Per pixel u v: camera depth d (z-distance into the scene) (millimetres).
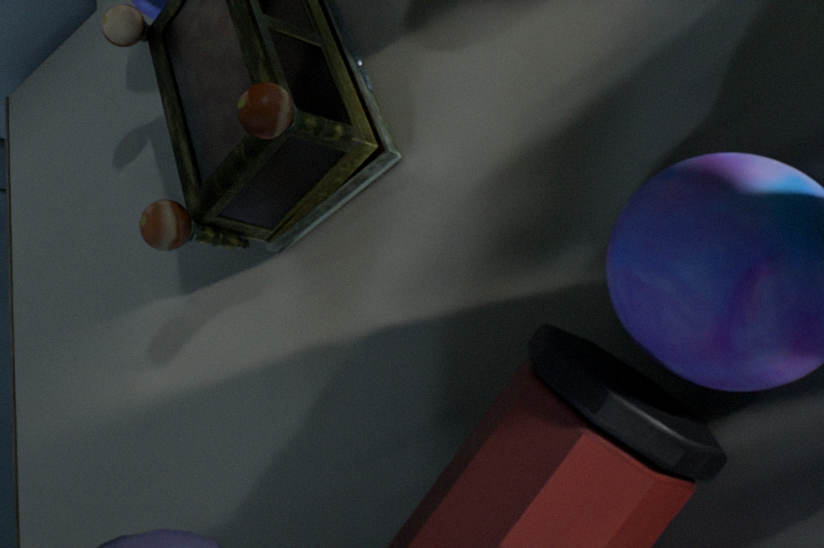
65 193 353
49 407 315
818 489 152
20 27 402
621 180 197
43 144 377
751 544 156
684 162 158
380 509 212
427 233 229
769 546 154
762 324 140
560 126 212
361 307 236
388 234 237
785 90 178
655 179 158
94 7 398
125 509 272
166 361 281
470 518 161
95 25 379
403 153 243
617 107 203
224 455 251
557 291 199
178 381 274
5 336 579
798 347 141
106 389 297
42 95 391
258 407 249
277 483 235
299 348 246
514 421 162
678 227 147
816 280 139
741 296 140
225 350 265
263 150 232
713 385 150
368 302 235
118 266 314
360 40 268
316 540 221
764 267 140
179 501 257
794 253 139
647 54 202
